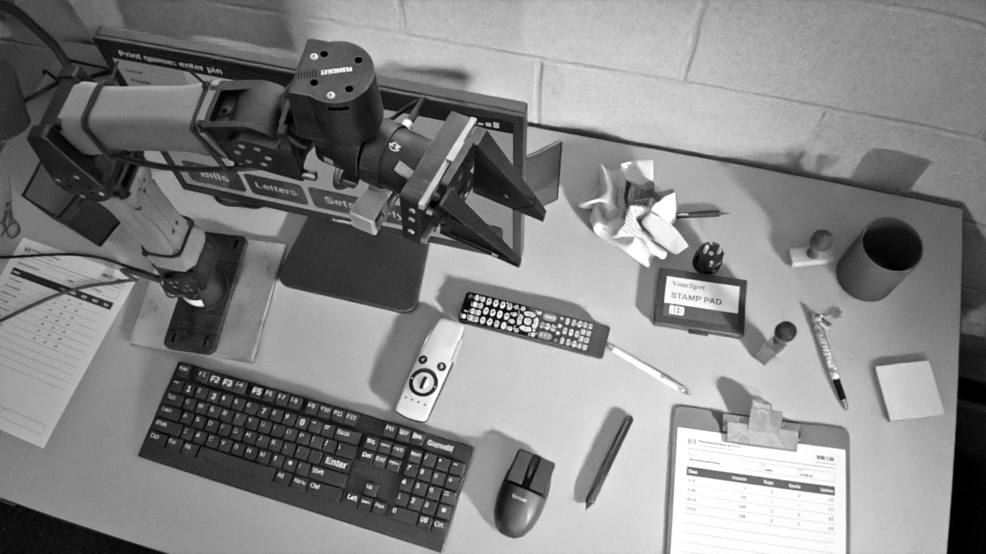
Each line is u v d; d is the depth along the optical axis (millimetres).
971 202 1207
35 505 1105
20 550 1811
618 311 1171
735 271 1186
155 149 775
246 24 1291
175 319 1187
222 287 1187
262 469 1089
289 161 716
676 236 1167
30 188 1321
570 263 1207
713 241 1207
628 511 1057
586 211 1241
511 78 1236
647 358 1139
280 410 1117
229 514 1086
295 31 1274
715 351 1138
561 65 1180
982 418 1458
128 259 1255
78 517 1095
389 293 1189
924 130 1099
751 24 1016
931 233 1191
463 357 1156
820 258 1166
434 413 1125
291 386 1154
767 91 1117
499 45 1176
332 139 680
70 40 1470
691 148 1276
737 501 1050
